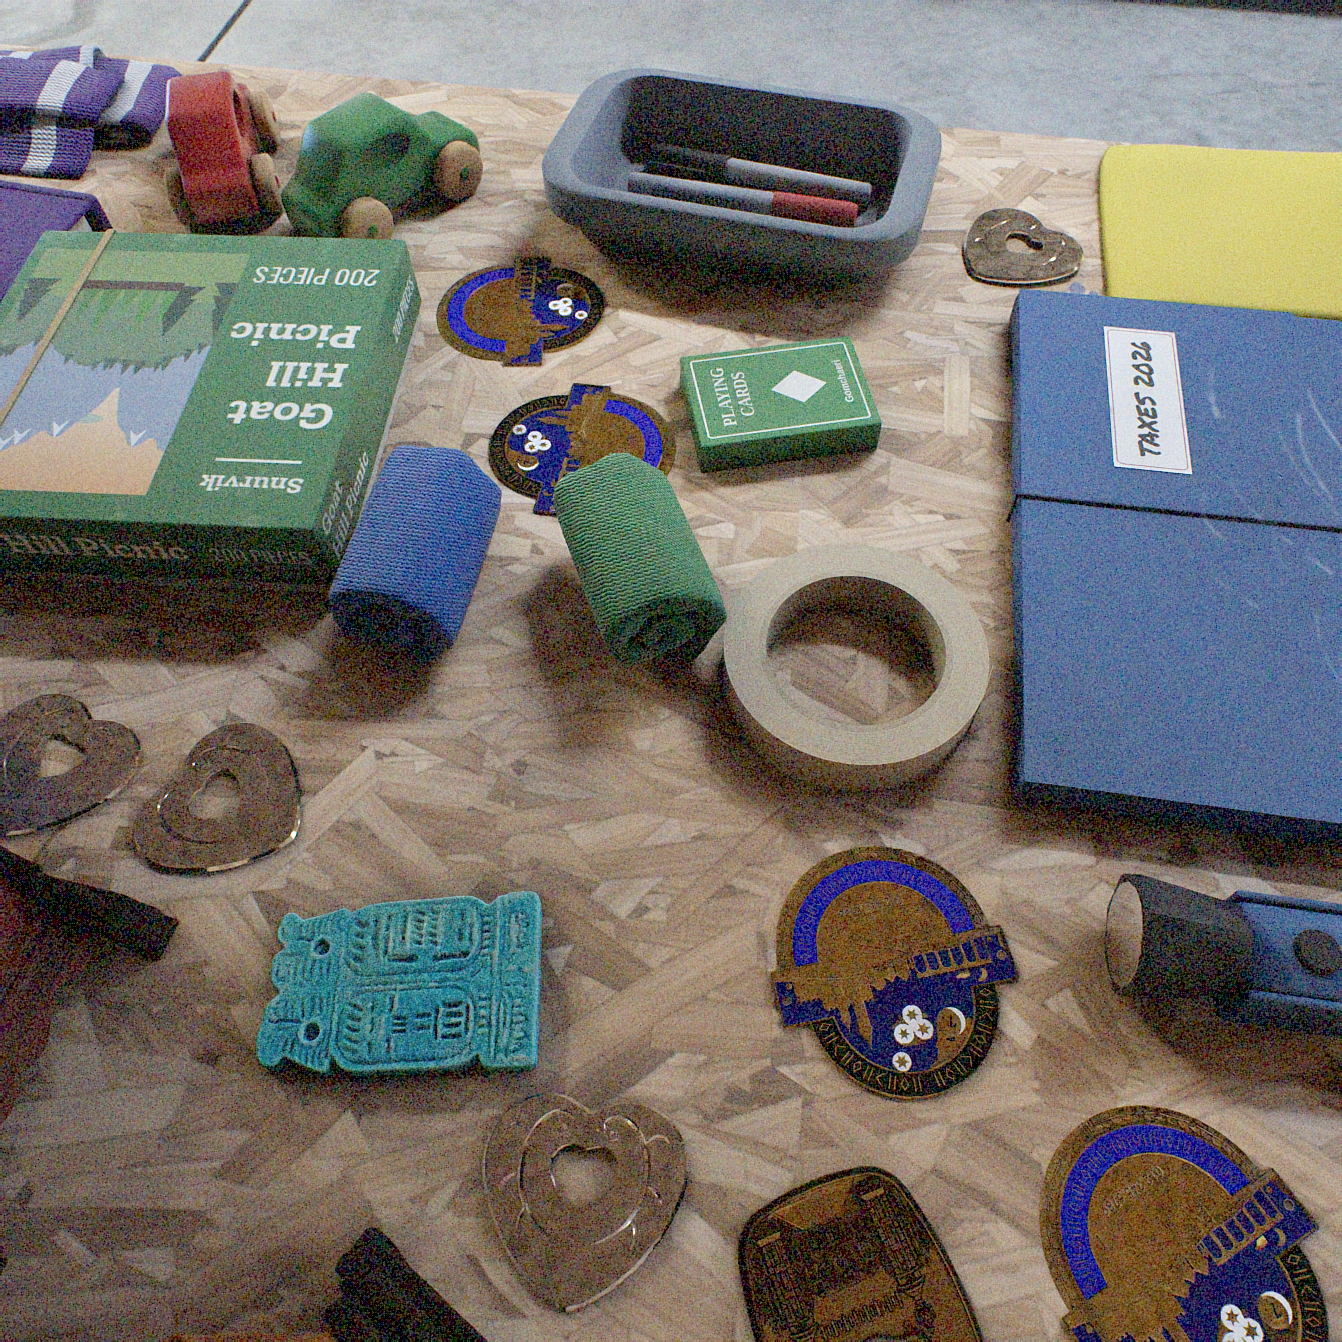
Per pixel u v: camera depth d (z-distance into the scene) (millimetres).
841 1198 359
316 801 446
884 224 571
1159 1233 354
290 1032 387
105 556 487
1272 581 471
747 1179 366
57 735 465
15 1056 377
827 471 538
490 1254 356
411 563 445
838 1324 340
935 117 2160
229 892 425
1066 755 427
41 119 689
